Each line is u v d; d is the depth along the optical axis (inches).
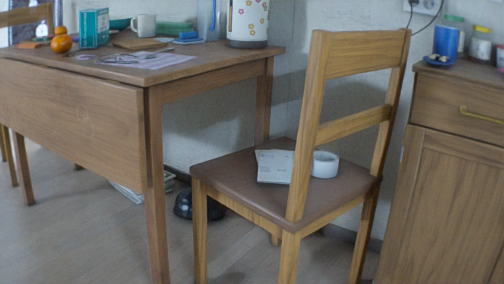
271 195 42.76
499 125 33.93
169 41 61.21
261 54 55.25
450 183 38.44
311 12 57.91
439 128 37.47
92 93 42.43
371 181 46.81
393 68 43.09
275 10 60.94
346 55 34.71
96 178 81.28
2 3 109.21
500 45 42.92
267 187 44.35
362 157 59.97
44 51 53.60
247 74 56.70
